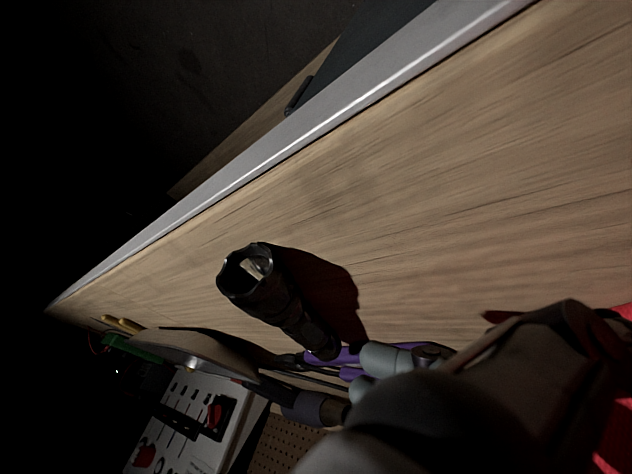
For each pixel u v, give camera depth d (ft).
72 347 8.590
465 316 0.489
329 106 0.289
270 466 2.662
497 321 0.472
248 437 3.054
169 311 1.151
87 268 3.930
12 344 7.718
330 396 2.030
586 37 0.167
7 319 7.741
